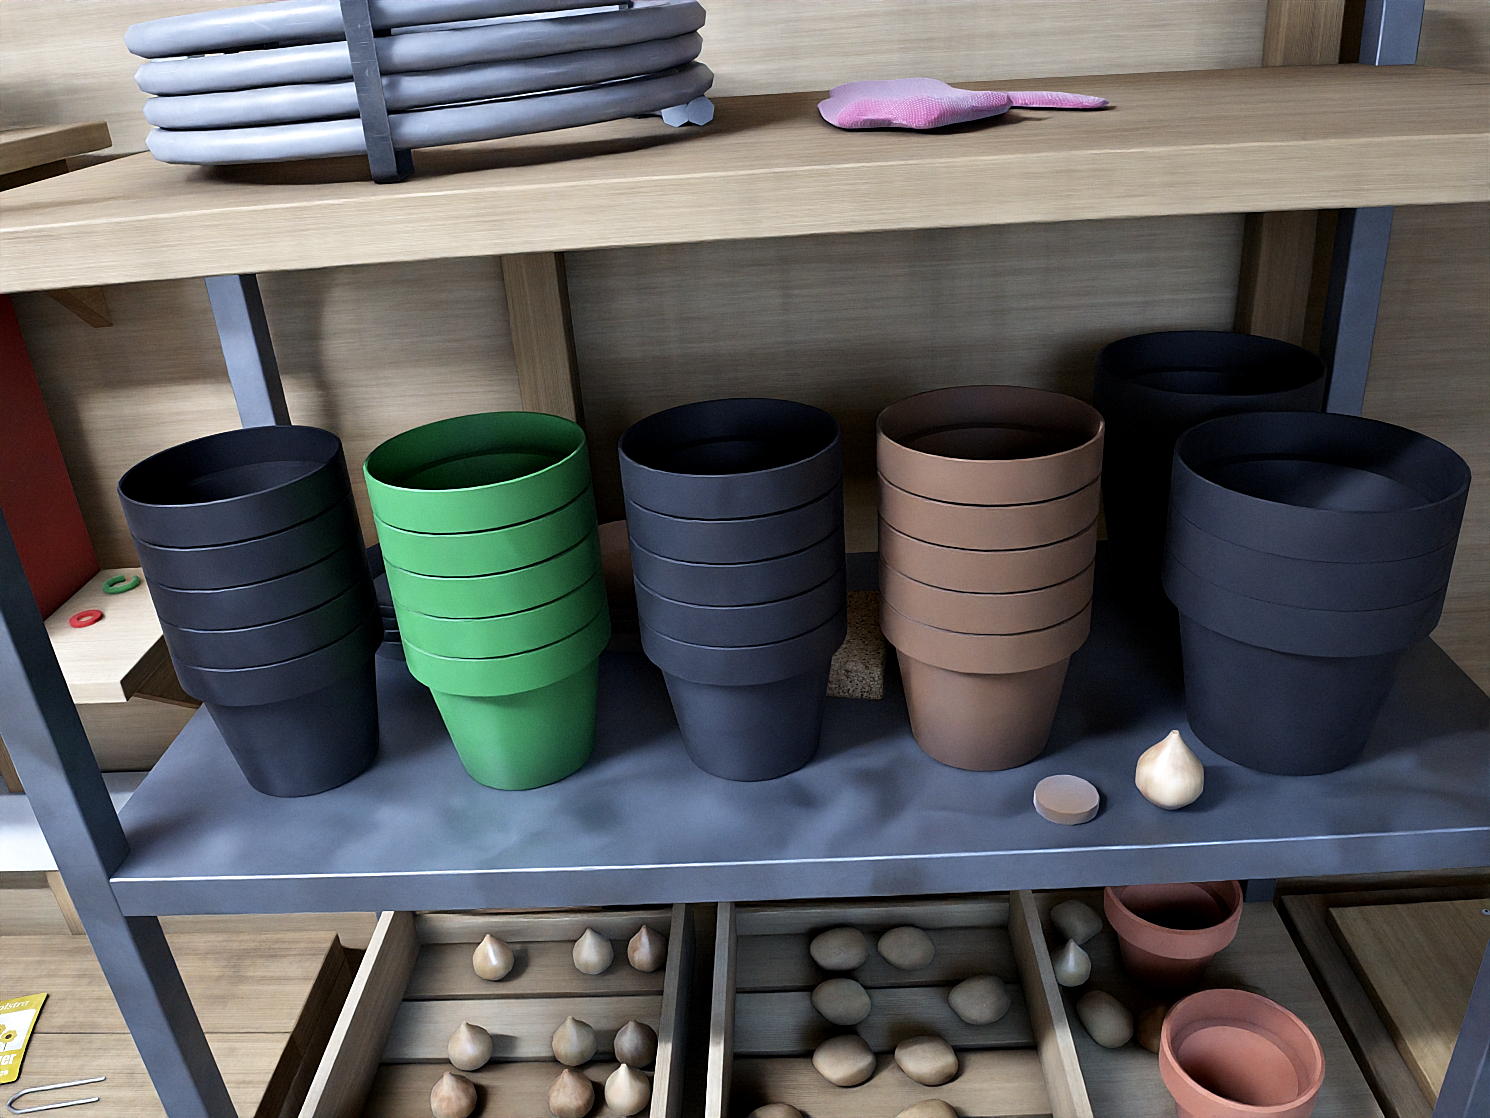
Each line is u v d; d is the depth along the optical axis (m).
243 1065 1.072
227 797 0.752
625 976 1.110
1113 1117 0.944
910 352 0.982
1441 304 0.952
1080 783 0.695
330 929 1.288
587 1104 0.957
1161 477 0.807
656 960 1.098
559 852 0.684
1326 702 0.663
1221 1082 0.944
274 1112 1.059
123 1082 1.060
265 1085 1.050
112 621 0.946
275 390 0.947
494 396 1.007
